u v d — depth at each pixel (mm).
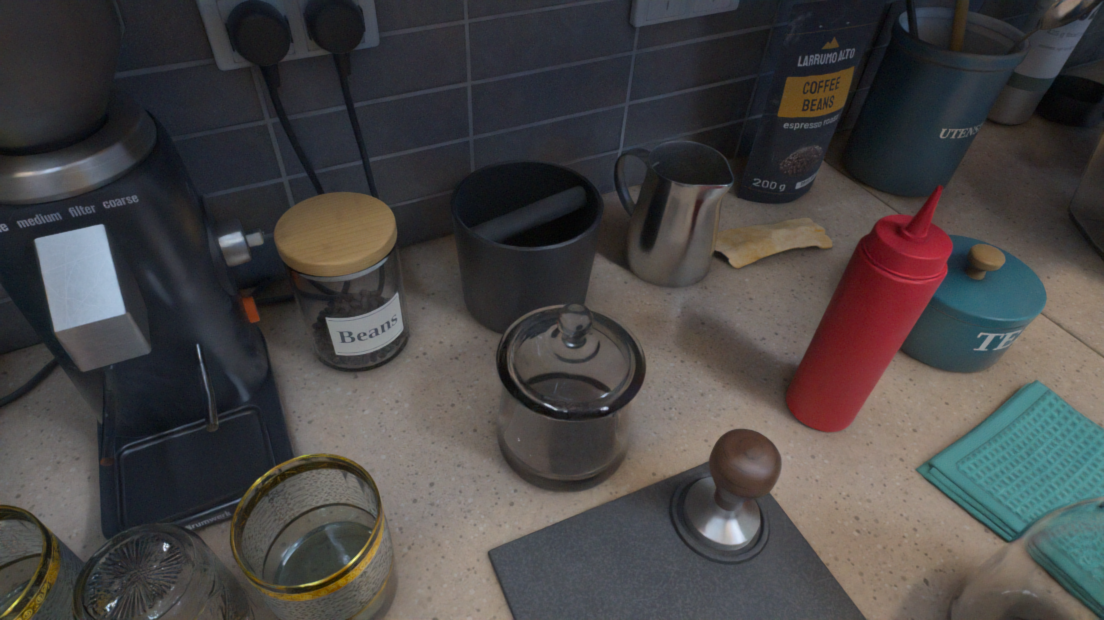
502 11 527
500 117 592
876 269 400
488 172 561
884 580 424
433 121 565
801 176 687
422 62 526
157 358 420
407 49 513
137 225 356
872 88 711
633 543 431
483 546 431
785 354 559
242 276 584
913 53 643
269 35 433
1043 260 659
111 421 384
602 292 606
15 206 326
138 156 352
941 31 707
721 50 655
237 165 515
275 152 521
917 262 386
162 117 468
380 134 551
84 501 445
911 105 667
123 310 323
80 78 334
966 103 648
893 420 513
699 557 425
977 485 465
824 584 415
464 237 504
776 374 543
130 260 367
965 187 747
